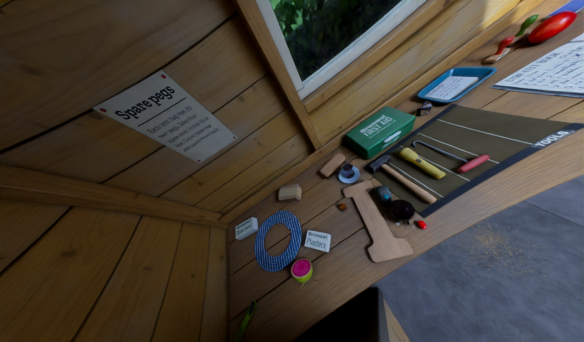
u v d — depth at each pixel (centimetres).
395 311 101.3
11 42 34.9
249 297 58.0
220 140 59.7
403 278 107.3
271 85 54.6
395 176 56.7
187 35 40.1
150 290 51.2
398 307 101.7
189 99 47.7
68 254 44.8
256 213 79.4
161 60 41.0
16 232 42.4
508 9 82.8
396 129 61.9
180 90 45.6
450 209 47.5
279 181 78.4
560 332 82.9
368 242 51.1
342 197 63.9
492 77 66.4
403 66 75.6
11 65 36.3
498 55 68.8
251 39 45.0
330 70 57.6
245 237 73.5
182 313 54.2
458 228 44.6
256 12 37.7
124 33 37.1
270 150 73.5
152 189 62.3
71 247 45.7
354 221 56.6
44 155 45.9
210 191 74.7
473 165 49.4
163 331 49.1
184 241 67.3
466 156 53.5
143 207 59.0
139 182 58.6
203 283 64.0
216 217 84.4
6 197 44.1
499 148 51.4
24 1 33.0
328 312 46.2
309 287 51.4
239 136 62.0
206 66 44.7
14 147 43.7
